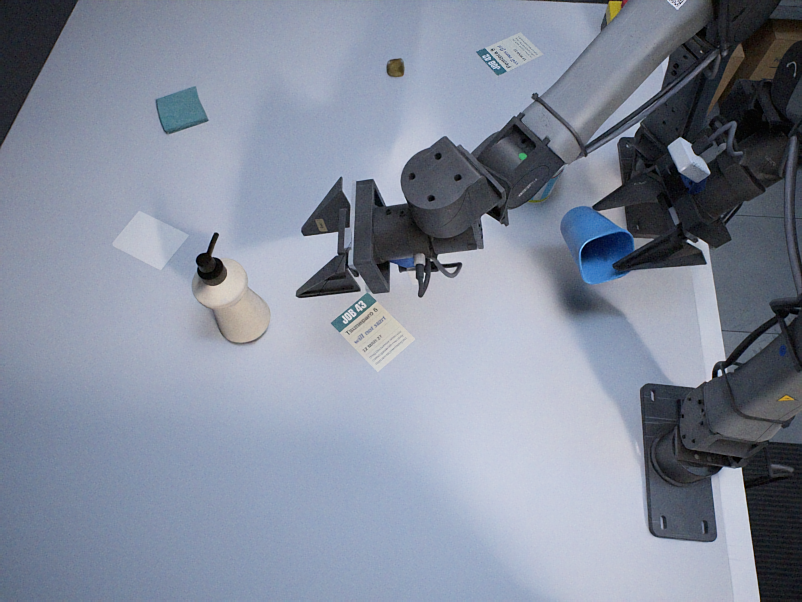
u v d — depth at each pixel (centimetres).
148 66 100.9
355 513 67.2
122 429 72.4
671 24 45.9
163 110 94.6
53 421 73.1
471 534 65.8
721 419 53.3
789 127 53.8
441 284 80.1
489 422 71.4
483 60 98.8
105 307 80.1
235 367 75.6
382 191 87.4
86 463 70.7
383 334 77.0
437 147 48.0
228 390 74.3
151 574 64.9
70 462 70.8
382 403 72.9
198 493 68.7
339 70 98.9
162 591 64.1
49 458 71.1
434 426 71.4
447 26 102.9
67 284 81.9
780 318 44.9
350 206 60.0
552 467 68.8
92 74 100.5
